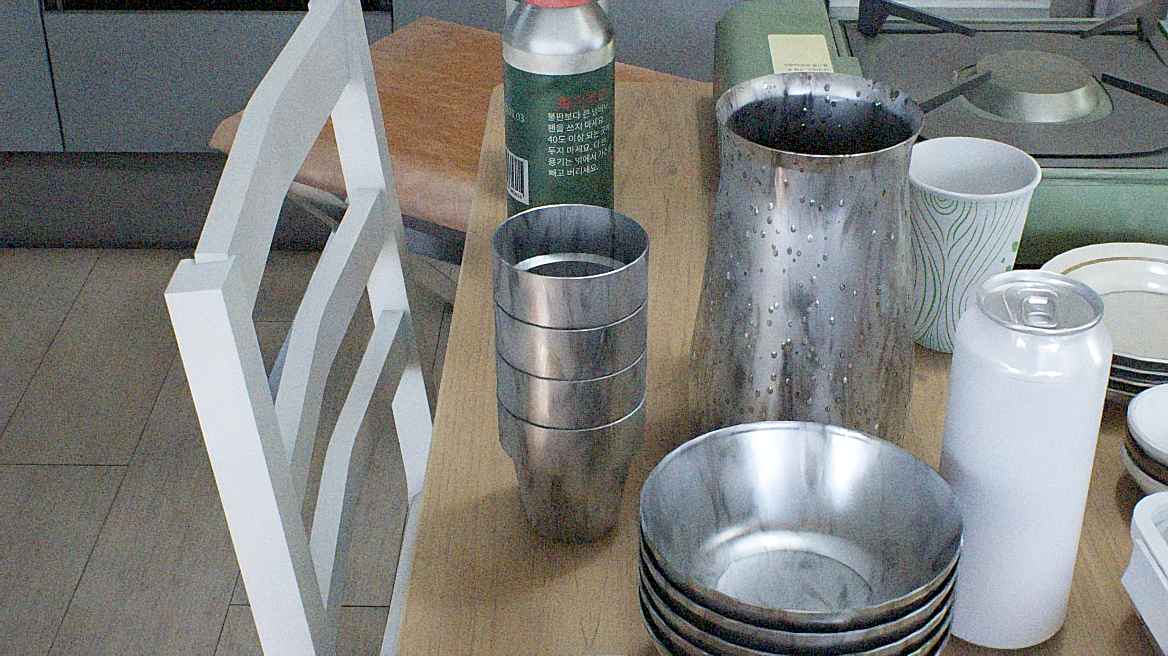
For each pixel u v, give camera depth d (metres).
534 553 0.871
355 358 2.410
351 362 2.401
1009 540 0.768
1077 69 1.179
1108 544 0.876
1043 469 0.748
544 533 0.879
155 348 2.434
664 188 1.221
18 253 2.673
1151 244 1.044
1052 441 0.741
